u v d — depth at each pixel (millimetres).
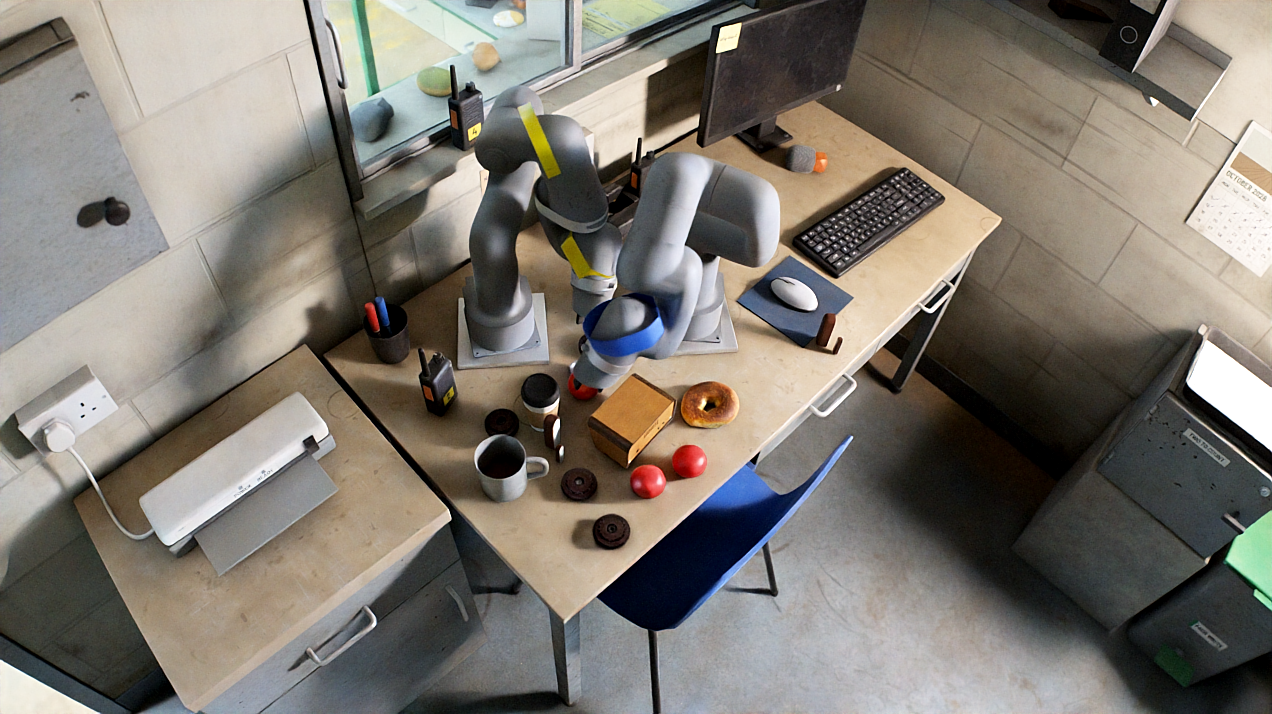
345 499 1266
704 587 1513
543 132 1122
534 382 1349
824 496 2211
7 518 1126
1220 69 1313
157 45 898
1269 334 1530
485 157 1152
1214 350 1585
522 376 1486
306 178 1229
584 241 1293
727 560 1568
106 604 1433
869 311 1639
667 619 1479
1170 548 1690
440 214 1523
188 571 1163
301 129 1161
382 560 1213
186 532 1146
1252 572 1545
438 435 1398
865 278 1696
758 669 1907
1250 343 1579
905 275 1711
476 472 1360
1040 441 2248
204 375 1311
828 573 2072
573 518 1321
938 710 1855
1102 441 1905
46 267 870
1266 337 1540
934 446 2332
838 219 1772
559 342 1538
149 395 1238
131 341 1147
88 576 1351
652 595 1549
